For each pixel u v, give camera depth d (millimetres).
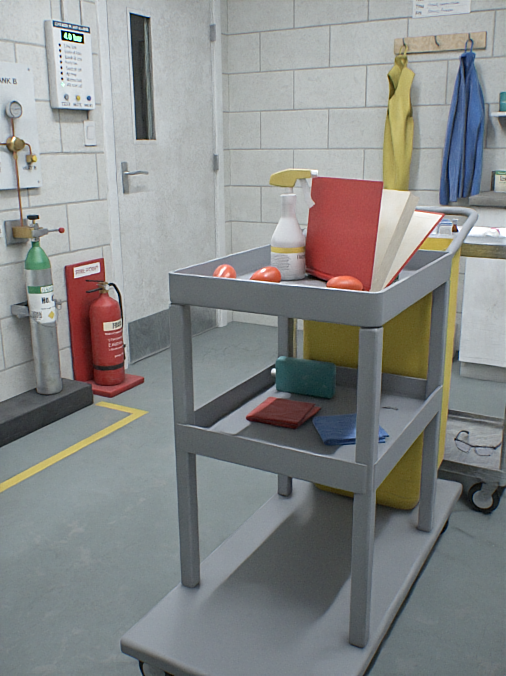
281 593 1575
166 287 3944
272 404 1703
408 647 1626
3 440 2740
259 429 1586
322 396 1769
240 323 4592
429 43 3587
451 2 3501
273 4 3970
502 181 3458
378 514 1907
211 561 1700
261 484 2420
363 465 1288
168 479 2463
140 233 3677
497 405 3117
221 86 4144
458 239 1728
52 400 2960
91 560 1984
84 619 1736
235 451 1429
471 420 2568
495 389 3319
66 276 3206
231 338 4241
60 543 2071
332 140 3997
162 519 2200
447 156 3586
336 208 1488
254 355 3896
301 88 4012
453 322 1931
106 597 1820
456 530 2117
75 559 1990
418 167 3792
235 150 4324
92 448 2722
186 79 3861
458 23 3513
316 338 1888
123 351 3369
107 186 3390
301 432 1567
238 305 1338
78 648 1634
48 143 3028
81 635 1678
